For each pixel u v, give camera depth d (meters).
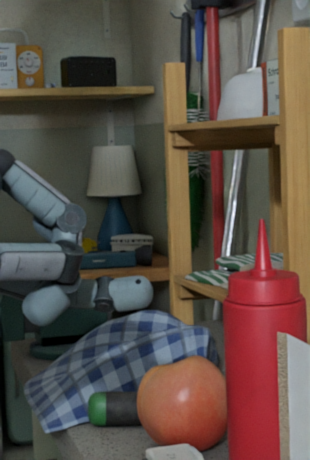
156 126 2.197
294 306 0.548
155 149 2.216
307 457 0.428
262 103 1.044
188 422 0.711
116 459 0.734
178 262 1.201
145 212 2.335
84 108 2.358
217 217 1.673
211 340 0.909
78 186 2.365
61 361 0.963
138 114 2.349
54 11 2.320
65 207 0.527
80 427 0.819
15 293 0.553
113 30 2.368
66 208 0.527
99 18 2.355
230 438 0.568
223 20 1.725
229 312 0.557
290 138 0.848
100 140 2.375
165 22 2.081
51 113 2.333
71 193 2.361
